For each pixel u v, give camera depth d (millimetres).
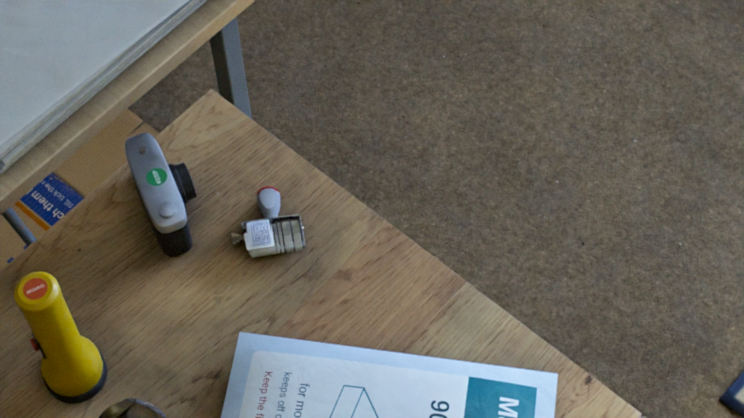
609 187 2322
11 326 1396
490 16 2517
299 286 1416
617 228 2280
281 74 2454
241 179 1485
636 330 2182
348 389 1322
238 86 1755
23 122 1445
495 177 2335
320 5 2536
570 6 2527
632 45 2478
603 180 2329
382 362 1341
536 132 2382
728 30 2493
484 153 2361
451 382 1326
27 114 1450
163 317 1400
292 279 1421
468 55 2471
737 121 2389
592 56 2466
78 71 1479
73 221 1460
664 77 2440
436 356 1373
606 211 2297
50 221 2207
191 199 1473
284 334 1388
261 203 1446
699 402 2117
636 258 2250
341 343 1382
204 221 1458
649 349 2165
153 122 2404
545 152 2360
